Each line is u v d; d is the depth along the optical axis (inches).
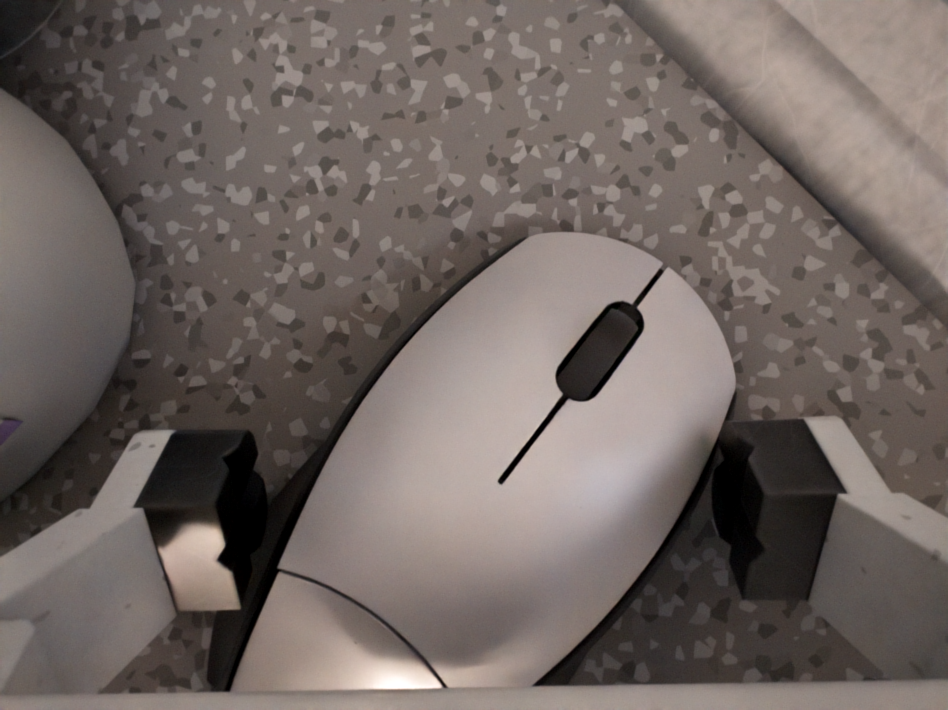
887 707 2.34
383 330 5.18
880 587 3.54
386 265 5.23
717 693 2.41
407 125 5.34
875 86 5.09
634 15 5.31
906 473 4.89
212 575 3.89
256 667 3.94
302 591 3.65
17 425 4.33
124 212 5.38
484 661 3.49
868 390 4.96
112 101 5.48
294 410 5.15
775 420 4.11
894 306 5.01
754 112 5.10
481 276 4.47
